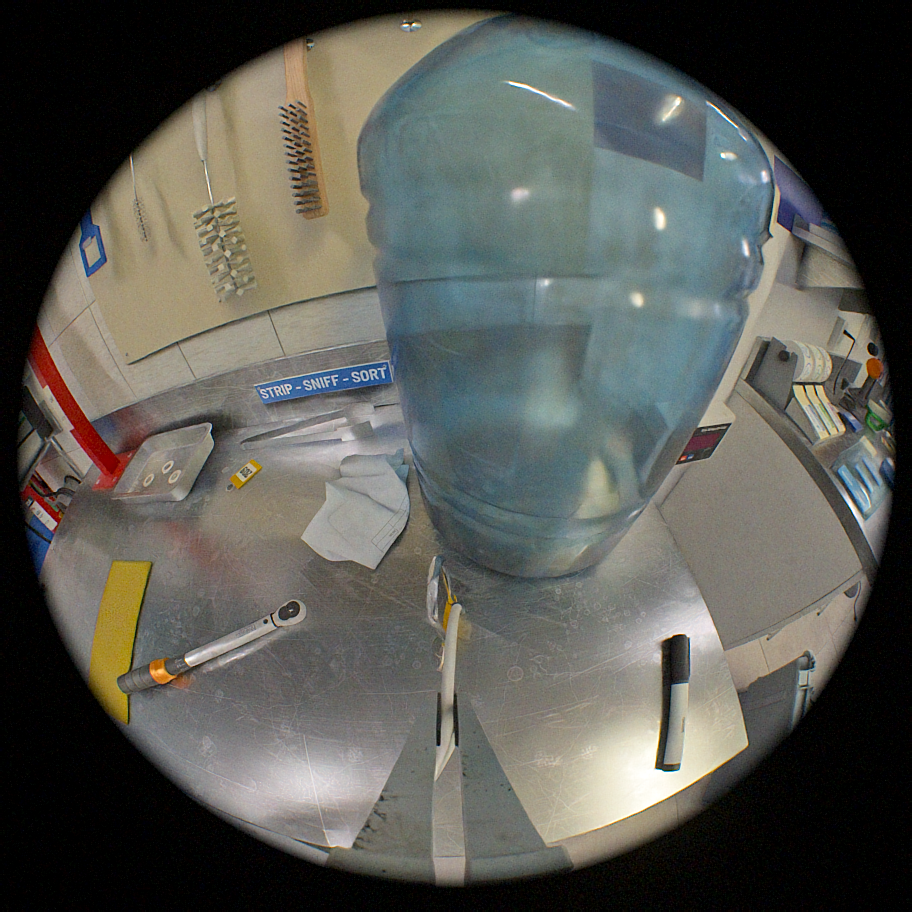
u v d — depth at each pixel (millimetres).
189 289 296
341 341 419
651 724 159
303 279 333
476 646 236
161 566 280
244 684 197
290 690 200
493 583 279
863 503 226
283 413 479
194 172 183
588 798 122
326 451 426
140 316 292
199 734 143
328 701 197
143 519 335
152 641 204
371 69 151
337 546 299
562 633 237
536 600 262
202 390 414
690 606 231
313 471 399
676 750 125
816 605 286
